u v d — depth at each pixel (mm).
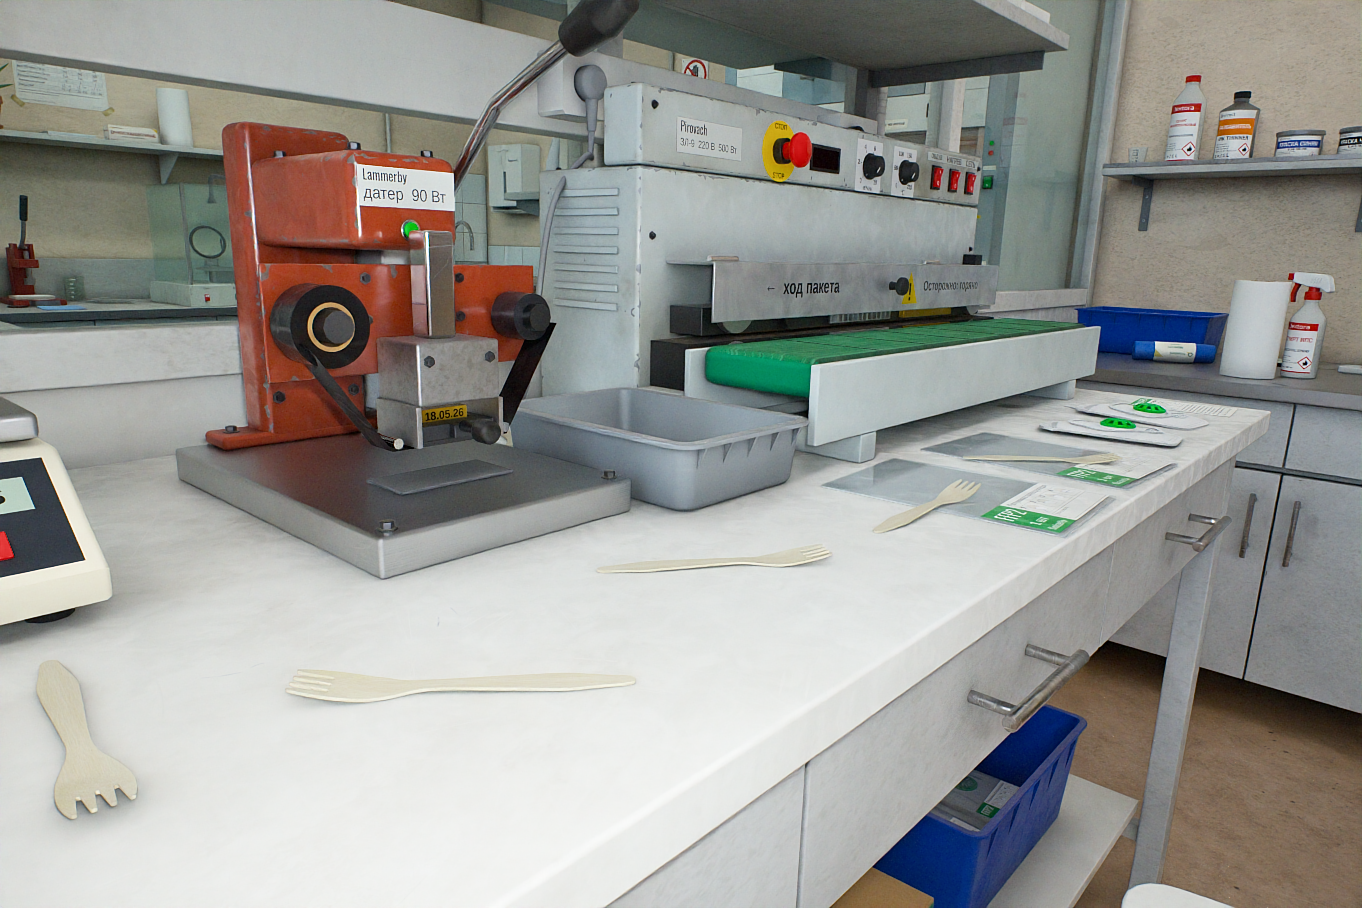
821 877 521
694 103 944
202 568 563
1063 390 1332
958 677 628
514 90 644
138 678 421
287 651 453
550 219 973
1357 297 2384
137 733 375
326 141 771
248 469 698
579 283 984
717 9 1209
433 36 919
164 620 486
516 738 379
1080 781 1490
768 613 517
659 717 399
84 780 336
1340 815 1748
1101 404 1247
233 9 775
